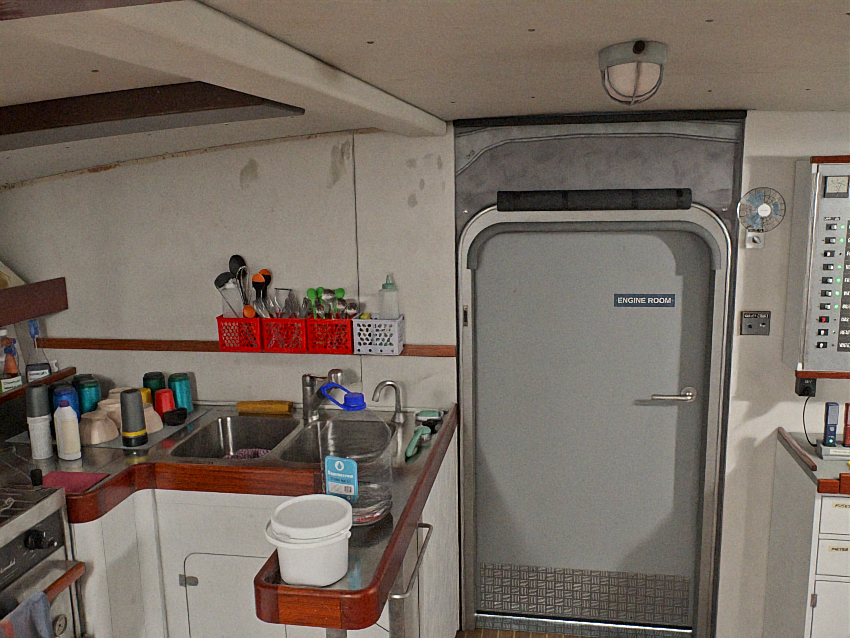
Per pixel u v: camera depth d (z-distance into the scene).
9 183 3.061
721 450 2.814
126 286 3.068
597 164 2.701
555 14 1.018
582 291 2.866
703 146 2.631
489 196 2.786
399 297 2.882
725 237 2.648
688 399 2.815
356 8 0.936
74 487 2.267
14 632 1.810
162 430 2.782
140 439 2.615
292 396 3.033
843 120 2.516
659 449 2.927
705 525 2.850
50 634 1.935
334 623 1.604
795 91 1.999
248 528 2.363
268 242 2.932
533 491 3.045
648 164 2.672
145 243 3.019
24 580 1.949
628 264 2.820
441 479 2.622
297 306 2.931
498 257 2.896
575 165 2.715
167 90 1.441
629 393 2.907
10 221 3.102
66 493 2.224
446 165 2.761
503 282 2.911
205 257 2.987
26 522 1.948
